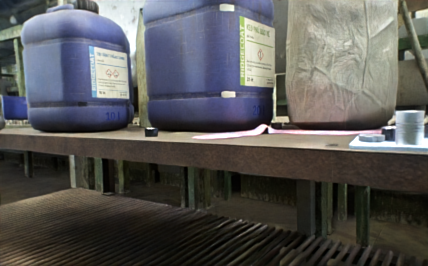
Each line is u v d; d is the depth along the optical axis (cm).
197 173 212.5
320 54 63.0
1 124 93.2
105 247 87.3
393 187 33.6
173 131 77.1
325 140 46.9
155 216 111.5
